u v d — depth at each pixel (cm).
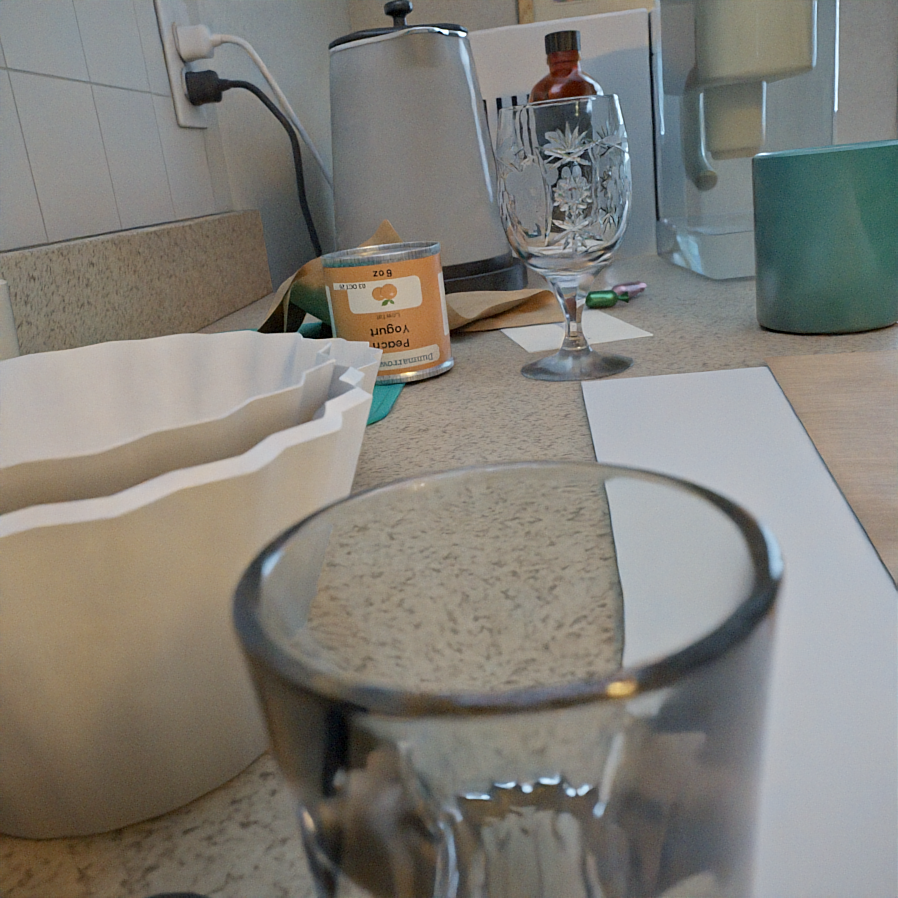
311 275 54.2
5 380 21.0
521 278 75.2
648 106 90.1
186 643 14.3
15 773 14.5
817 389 36.2
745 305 57.8
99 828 15.5
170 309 68.9
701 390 38.6
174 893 13.0
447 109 69.3
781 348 45.3
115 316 60.0
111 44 68.6
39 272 51.3
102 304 58.4
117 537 12.2
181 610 13.9
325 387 16.7
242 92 100.5
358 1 166.0
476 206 71.6
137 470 13.0
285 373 20.2
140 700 14.1
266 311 81.4
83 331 55.7
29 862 15.4
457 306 60.0
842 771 14.9
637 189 92.6
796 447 30.3
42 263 51.7
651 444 32.4
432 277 46.1
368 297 45.1
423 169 69.3
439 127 69.0
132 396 21.9
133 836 15.7
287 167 116.4
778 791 14.7
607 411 37.1
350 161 71.2
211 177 87.6
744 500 26.5
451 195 70.2
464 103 70.4
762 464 29.2
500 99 91.2
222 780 16.5
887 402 33.6
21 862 15.4
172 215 77.5
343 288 45.5
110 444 21.8
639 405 37.4
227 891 14.2
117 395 22.0
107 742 14.5
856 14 158.7
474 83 71.7
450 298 64.0
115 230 66.9
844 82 162.2
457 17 165.2
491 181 73.2
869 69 161.1
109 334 59.0
